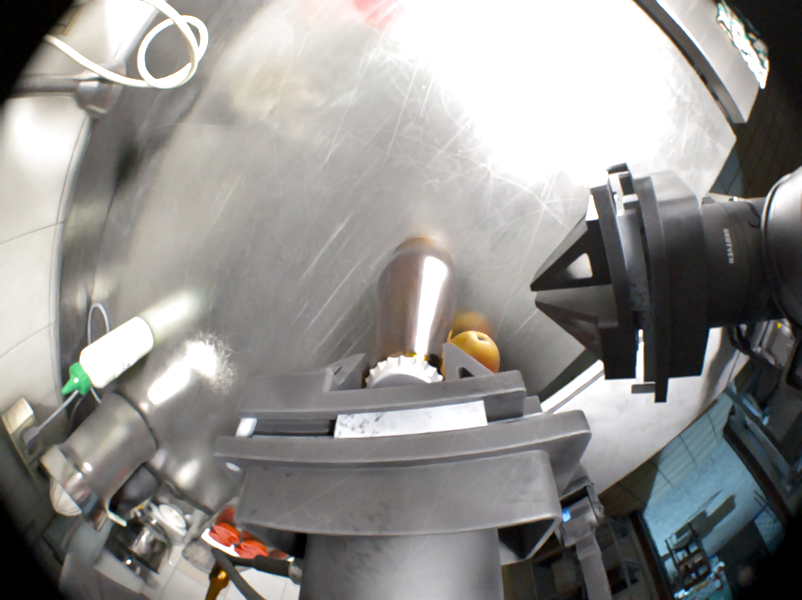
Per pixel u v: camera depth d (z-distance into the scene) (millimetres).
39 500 294
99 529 265
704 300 87
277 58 265
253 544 551
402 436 77
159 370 423
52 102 122
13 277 181
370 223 324
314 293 354
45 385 325
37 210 189
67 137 180
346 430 84
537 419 73
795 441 511
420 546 59
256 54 262
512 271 328
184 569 662
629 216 92
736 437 1217
